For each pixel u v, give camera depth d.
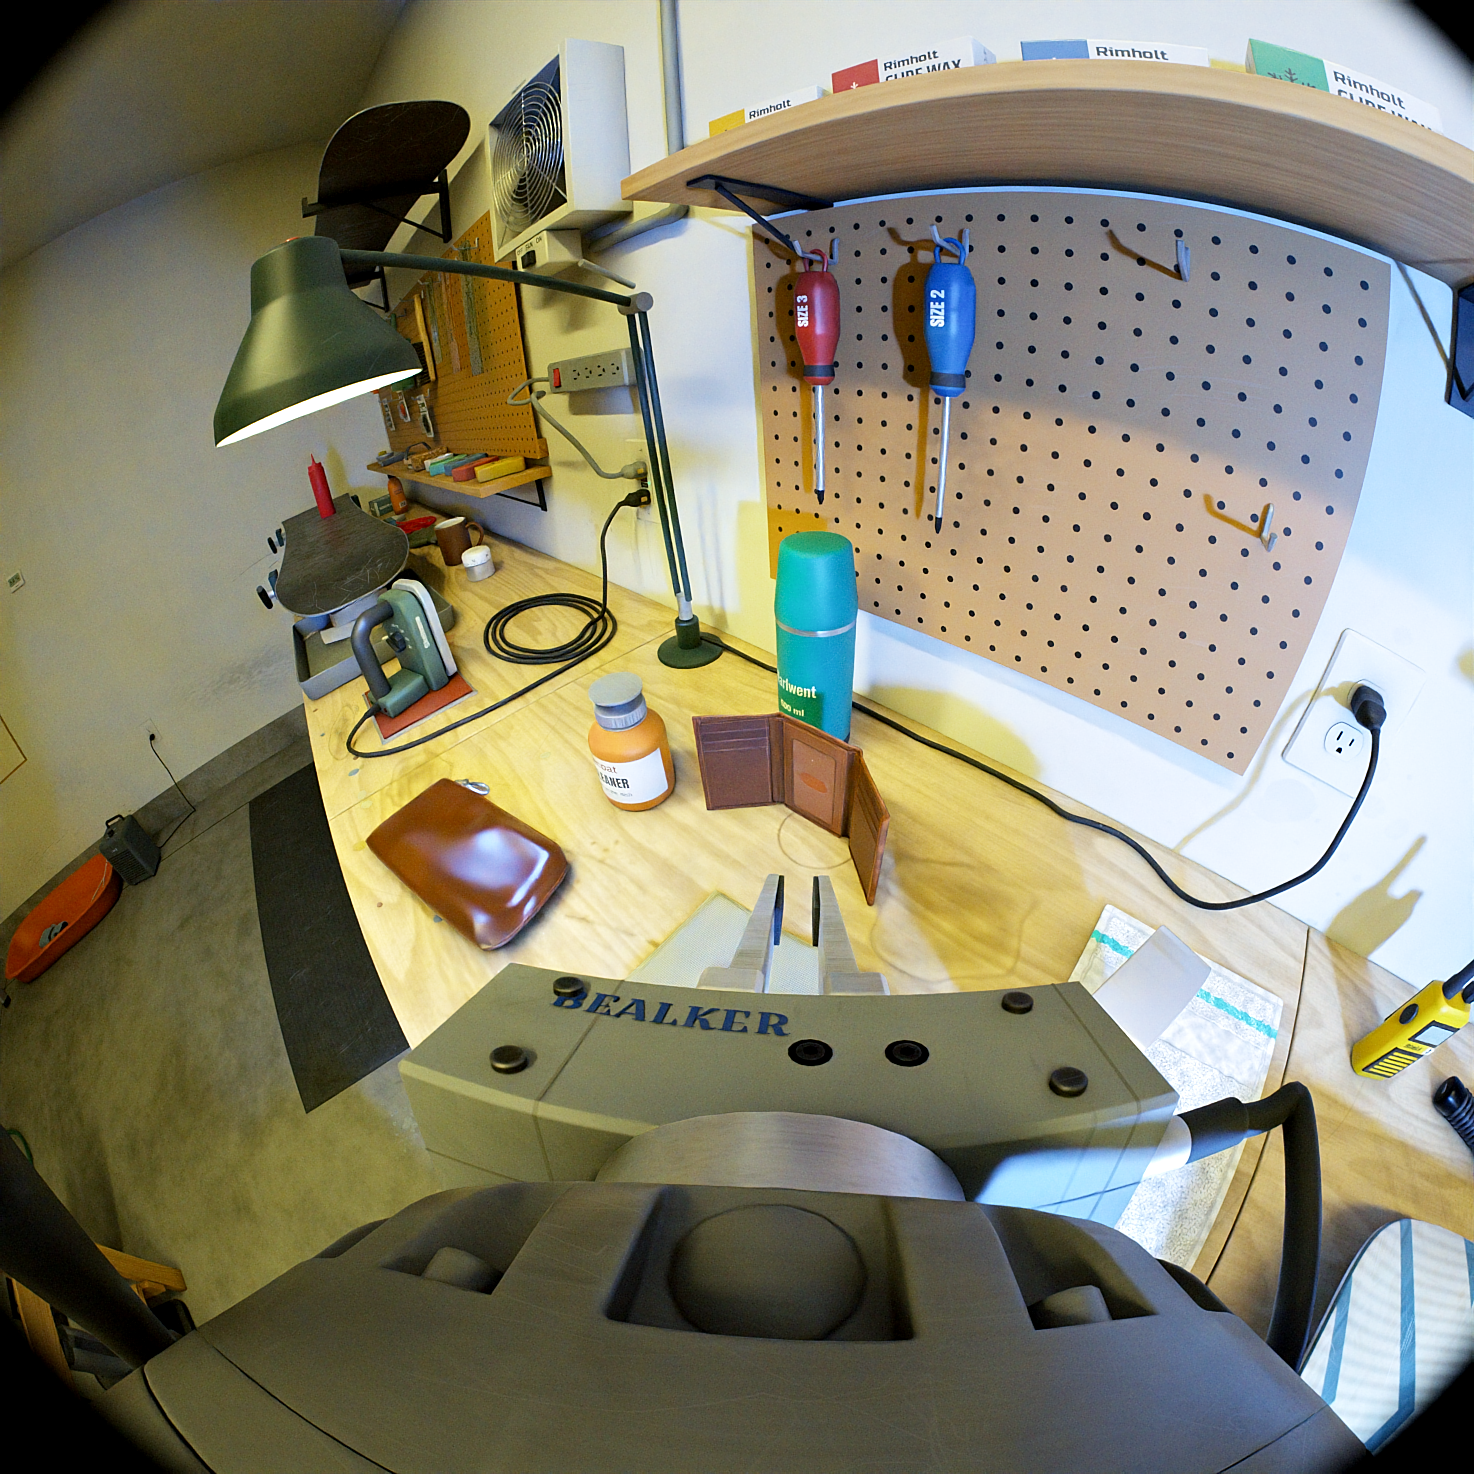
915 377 0.379
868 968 0.368
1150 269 0.211
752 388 0.528
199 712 1.668
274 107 0.544
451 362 1.004
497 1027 0.078
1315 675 0.263
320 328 0.189
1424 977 0.205
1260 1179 0.169
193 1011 0.969
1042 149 0.174
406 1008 0.336
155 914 1.223
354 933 1.307
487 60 0.430
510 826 0.450
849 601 0.455
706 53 0.291
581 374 0.663
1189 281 0.198
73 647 1.063
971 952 0.368
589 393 0.733
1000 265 0.280
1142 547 0.319
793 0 0.207
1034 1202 0.054
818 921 0.173
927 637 0.533
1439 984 0.139
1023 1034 0.077
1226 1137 0.052
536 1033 0.078
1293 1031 0.247
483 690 0.690
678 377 0.593
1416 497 0.154
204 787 1.763
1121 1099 0.055
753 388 0.527
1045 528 0.369
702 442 0.623
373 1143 0.825
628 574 0.900
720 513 0.664
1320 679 0.261
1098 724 0.432
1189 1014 0.285
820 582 0.436
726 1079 0.070
